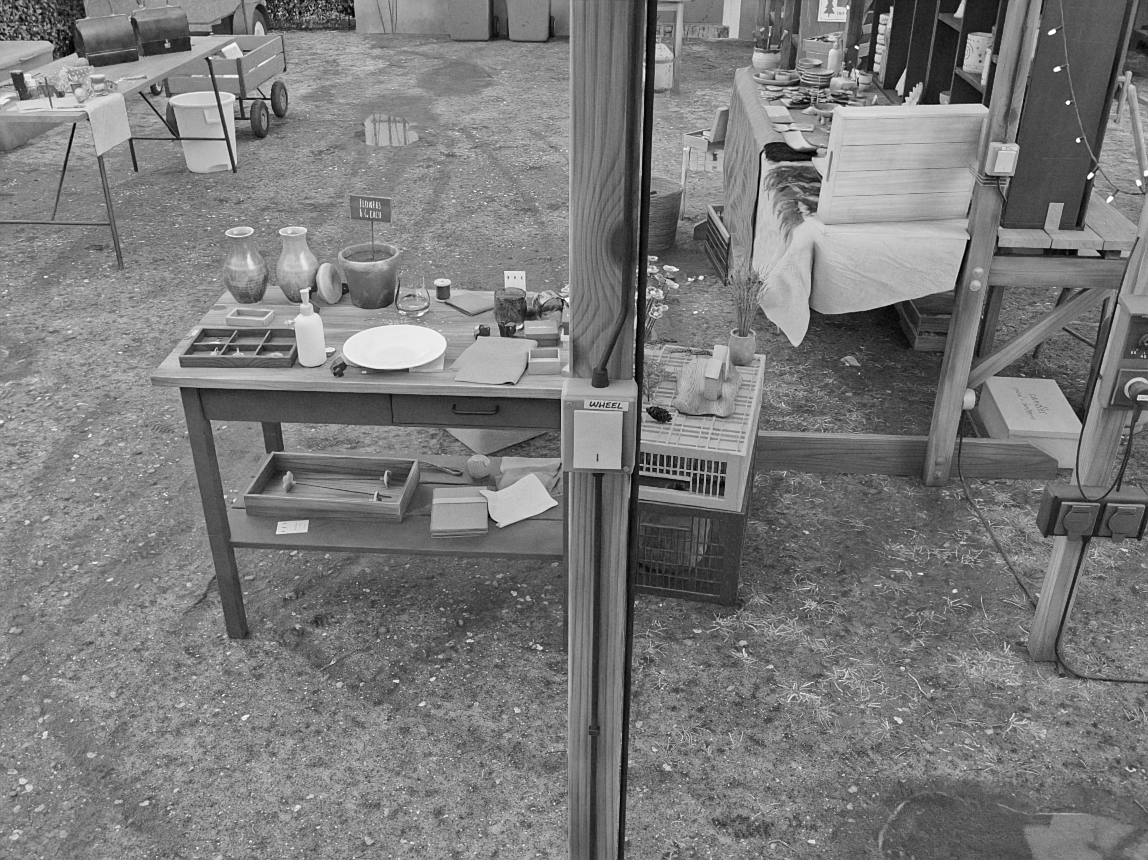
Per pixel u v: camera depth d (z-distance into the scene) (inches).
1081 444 96.80
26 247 210.22
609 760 49.66
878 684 103.64
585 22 34.08
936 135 117.98
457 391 92.43
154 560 120.47
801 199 128.72
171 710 99.97
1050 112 115.77
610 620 45.68
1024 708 100.82
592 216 37.16
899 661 106.53
